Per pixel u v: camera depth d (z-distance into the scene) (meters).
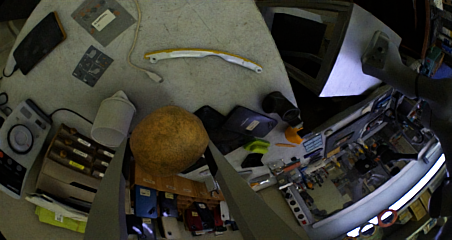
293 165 0.773
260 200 0.071
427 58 0.453
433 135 0.537
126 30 0.169
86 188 0.252
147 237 0.334
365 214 0.602
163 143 0.072
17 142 0.099
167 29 0.192
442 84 0.166
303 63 1.203
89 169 0.231
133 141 0.077
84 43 0.152
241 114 0.359
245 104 0.359
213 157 0.095
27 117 0.140
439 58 0.399
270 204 0.932
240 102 0.350
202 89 0.296
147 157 0.071
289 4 0.485
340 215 0.672
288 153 0.651
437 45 0.400
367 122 0.734
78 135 0.259
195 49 0.224
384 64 0.356
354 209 0.664
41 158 0.206
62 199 0.138
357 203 0.670
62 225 0.134
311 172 0.867
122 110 0.222
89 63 0.178
